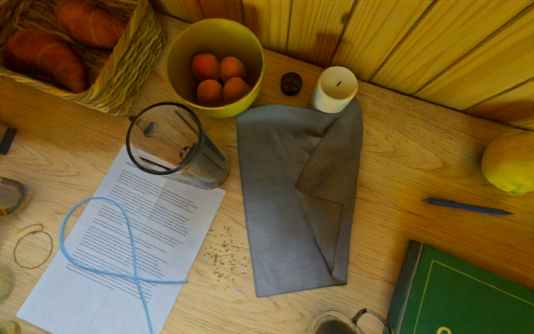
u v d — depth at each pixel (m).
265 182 0.341
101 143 0.353
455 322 0.285
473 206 0.326
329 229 0.324
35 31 0.332
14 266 0.320
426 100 0.371
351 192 0.329
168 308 0.308
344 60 0.351
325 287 0.314
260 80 0.279
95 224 0.329
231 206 0.335
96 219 0.331
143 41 0.330
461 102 0.350
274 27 0.339
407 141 0.354
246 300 0.311
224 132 0.357
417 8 0.244
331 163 0.345
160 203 0.335
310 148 0.350
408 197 0.338
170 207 0.334
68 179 0.343
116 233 0.327
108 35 0.346
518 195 0.339
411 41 0.281
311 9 0.288
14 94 0.368
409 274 0.298
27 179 0.343
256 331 0.304
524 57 0.259
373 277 0.317
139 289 0.308
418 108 0.365
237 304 0.310
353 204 0.326
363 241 0.326
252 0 0.308
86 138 0.355
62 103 0.366
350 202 0.327
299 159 0.347
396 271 0.318
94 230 0.328
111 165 0.346
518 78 0.284
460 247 0.325
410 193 0.339
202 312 0.308
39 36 0.326
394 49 0.303
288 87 0.362
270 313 0.308
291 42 0.356
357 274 0.317
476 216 0.333
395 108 0.365
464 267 0.297
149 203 0.335
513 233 0.329
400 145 0.353
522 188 0.296
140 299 0.310
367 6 0.260
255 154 0.349
